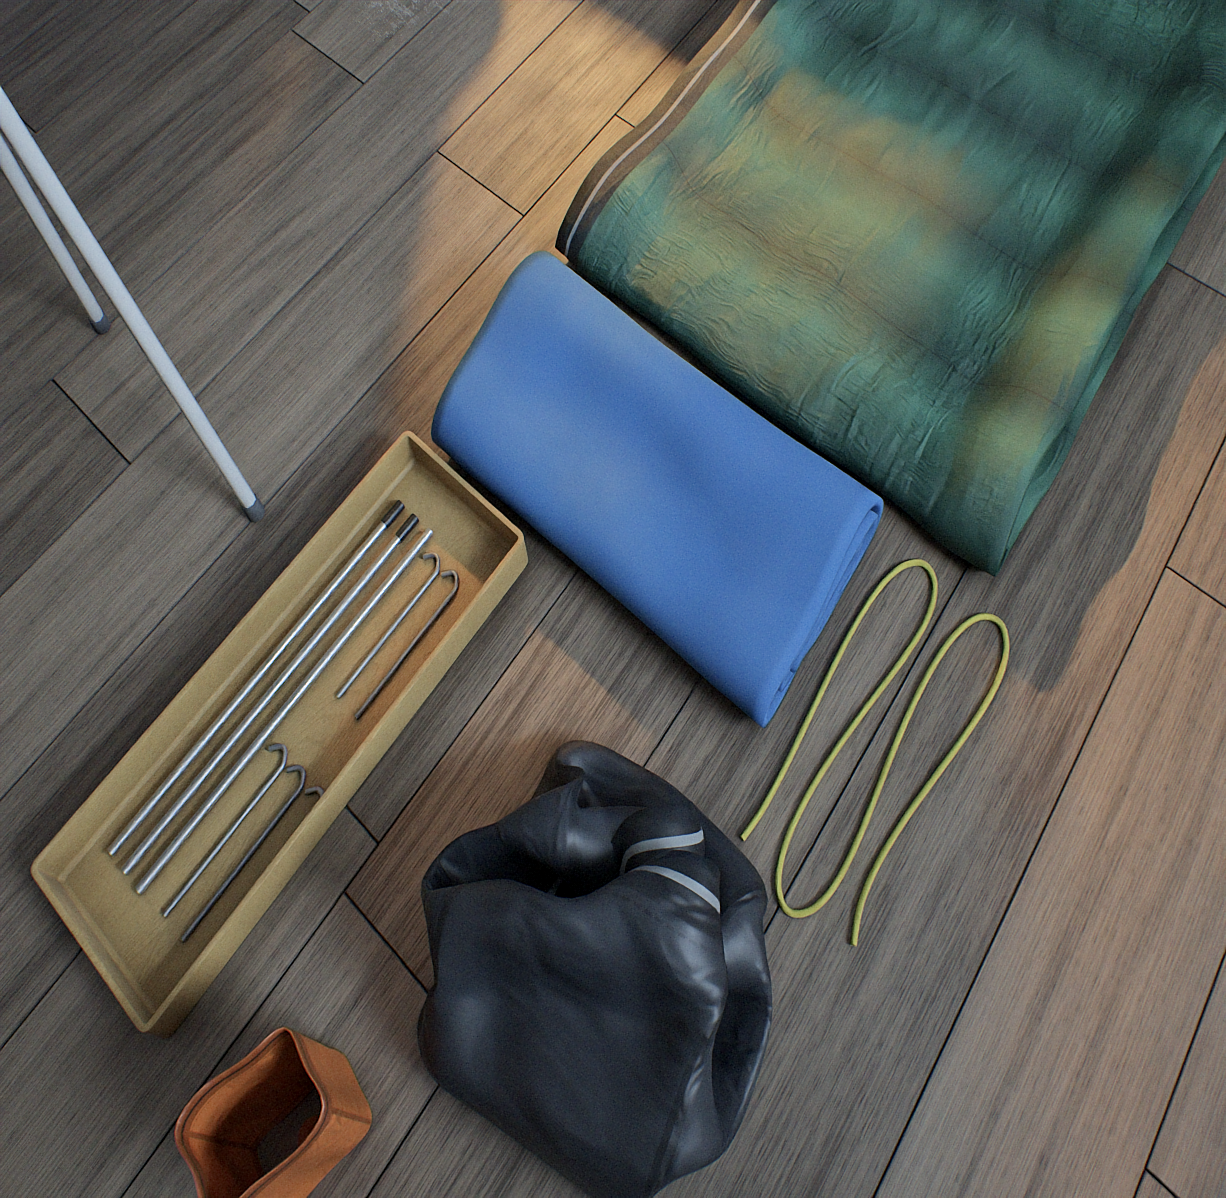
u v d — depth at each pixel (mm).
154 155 1372
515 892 768
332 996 886
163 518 1114
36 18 1516
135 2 1522
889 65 1311
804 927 893
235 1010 884
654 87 1385
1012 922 886
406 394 1173
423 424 1153
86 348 1227
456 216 1295
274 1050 758
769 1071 843
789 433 1124
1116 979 862
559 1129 756
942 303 1134
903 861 914
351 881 931
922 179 1219
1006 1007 856
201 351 1216
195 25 1491
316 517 1105
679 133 1229
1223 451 1087
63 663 1041
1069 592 1023
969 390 1076
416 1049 864
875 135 1256
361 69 1430
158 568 1086
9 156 1007
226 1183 749
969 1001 860
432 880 843
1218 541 1040
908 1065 840
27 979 904
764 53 1298
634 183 1192
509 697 1002
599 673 1008
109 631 1055
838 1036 853
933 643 1006
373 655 1022
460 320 1219
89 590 1078
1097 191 1184
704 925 754
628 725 983
